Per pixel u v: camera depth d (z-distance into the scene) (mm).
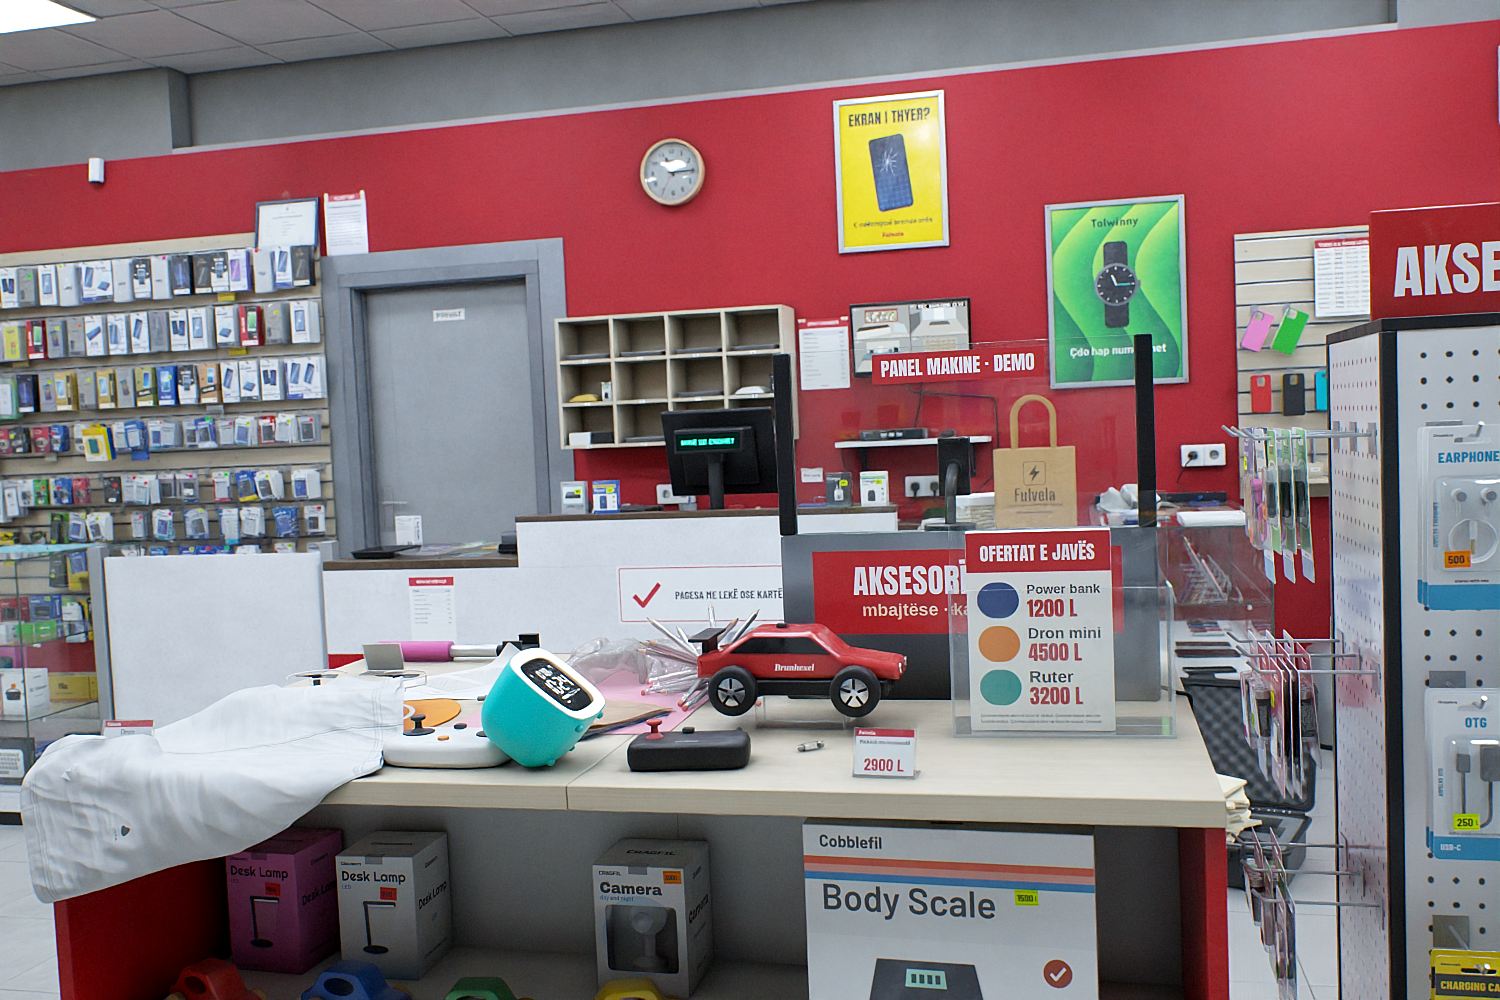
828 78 6034
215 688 4987
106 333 6545
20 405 6649
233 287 6332
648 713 1565
